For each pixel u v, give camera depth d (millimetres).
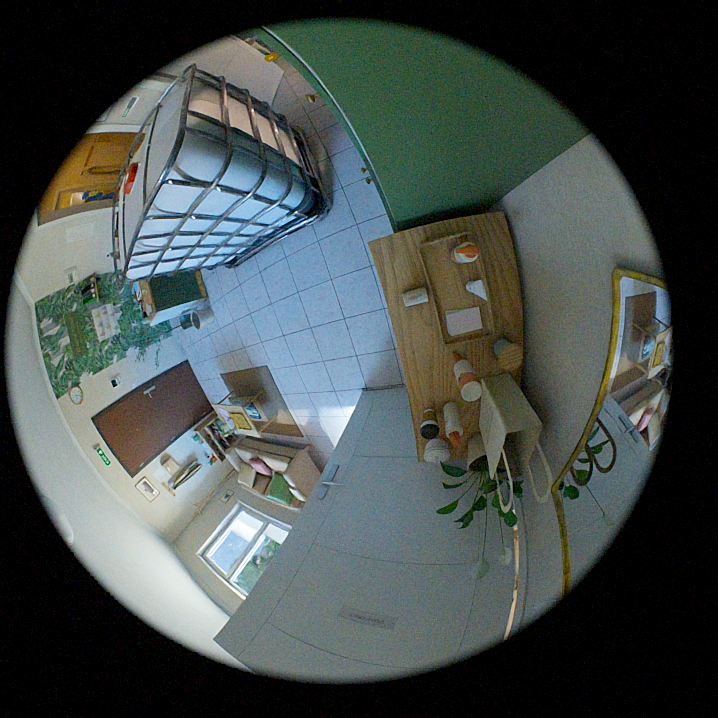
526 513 292
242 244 1214
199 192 475
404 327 556
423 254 449
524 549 188
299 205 968
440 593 224
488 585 164
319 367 1814
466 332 484
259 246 1402
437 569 322
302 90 666
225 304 1966
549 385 315
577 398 192
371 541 529
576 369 200
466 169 174
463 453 649
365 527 601
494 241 361
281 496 1967
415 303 488
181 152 268
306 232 1345
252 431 2024
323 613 239
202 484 2488
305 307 1616
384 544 500
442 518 518
